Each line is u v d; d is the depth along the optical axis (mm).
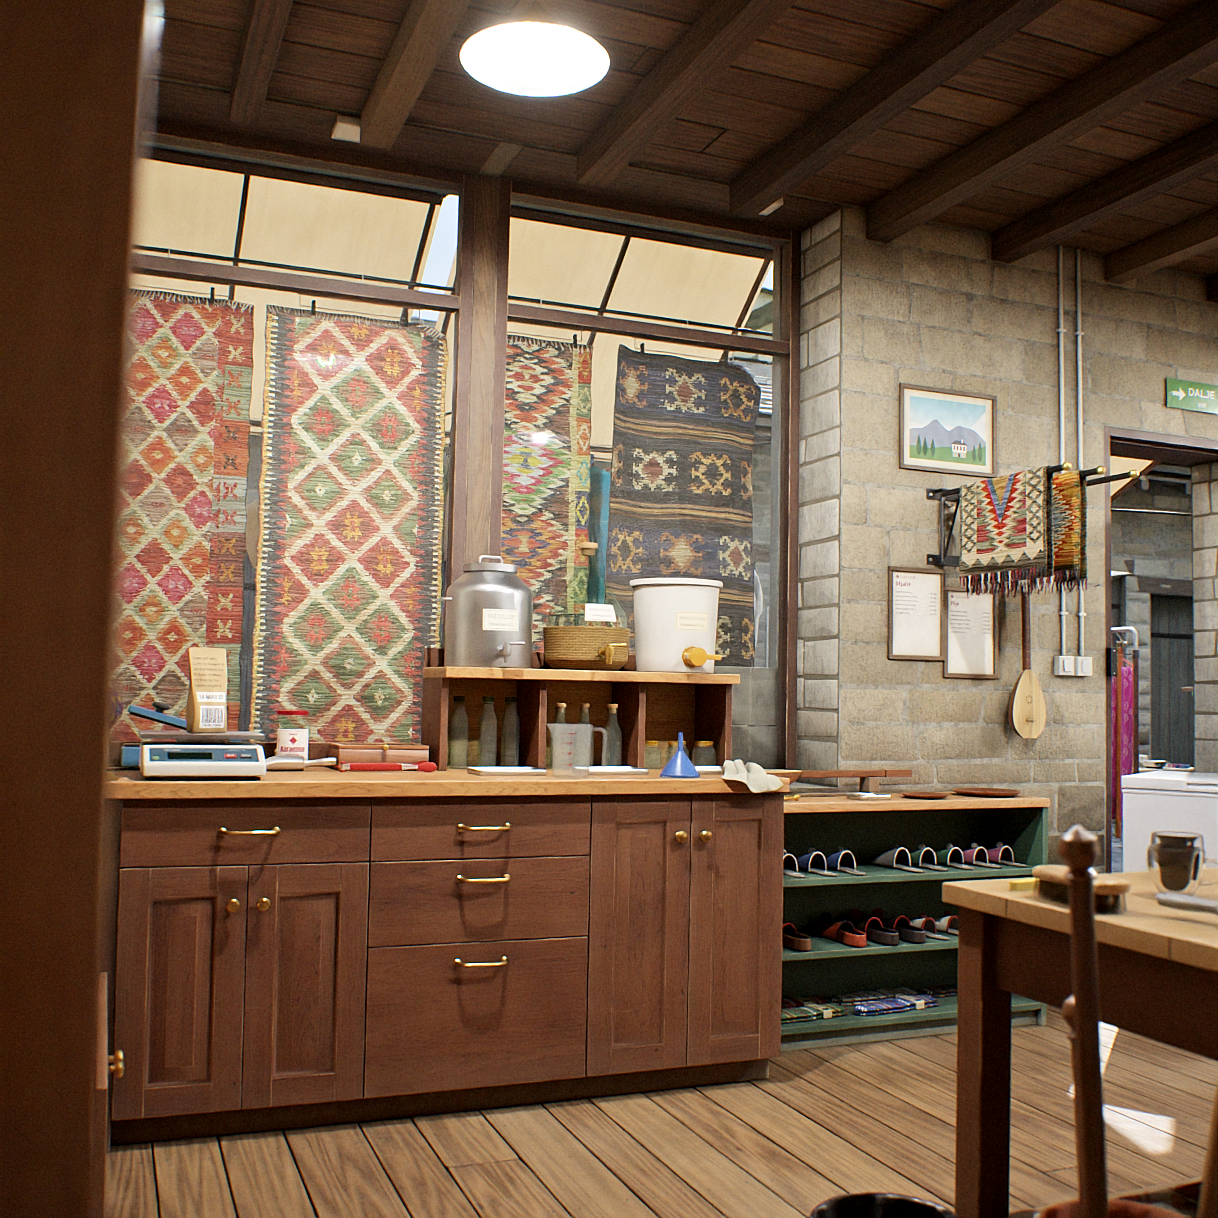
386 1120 3211
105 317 457
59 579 446
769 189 4091
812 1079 3632
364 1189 2758
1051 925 2025
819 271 4617
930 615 4537
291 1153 2988
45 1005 437
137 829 2972
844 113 3643
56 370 450
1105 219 4292
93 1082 442
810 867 4164
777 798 3620
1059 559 4147
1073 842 1441
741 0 3041
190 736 3112
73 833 444
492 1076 3263
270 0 3030
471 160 4166
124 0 465
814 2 3176
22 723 439
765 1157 3005
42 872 439
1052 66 3465
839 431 4446
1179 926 1871
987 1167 2203
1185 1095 3510
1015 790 4427
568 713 3992
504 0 3200
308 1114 3149
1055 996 2075
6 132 447
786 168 3955
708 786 3510
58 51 455
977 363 4679
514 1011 3294
